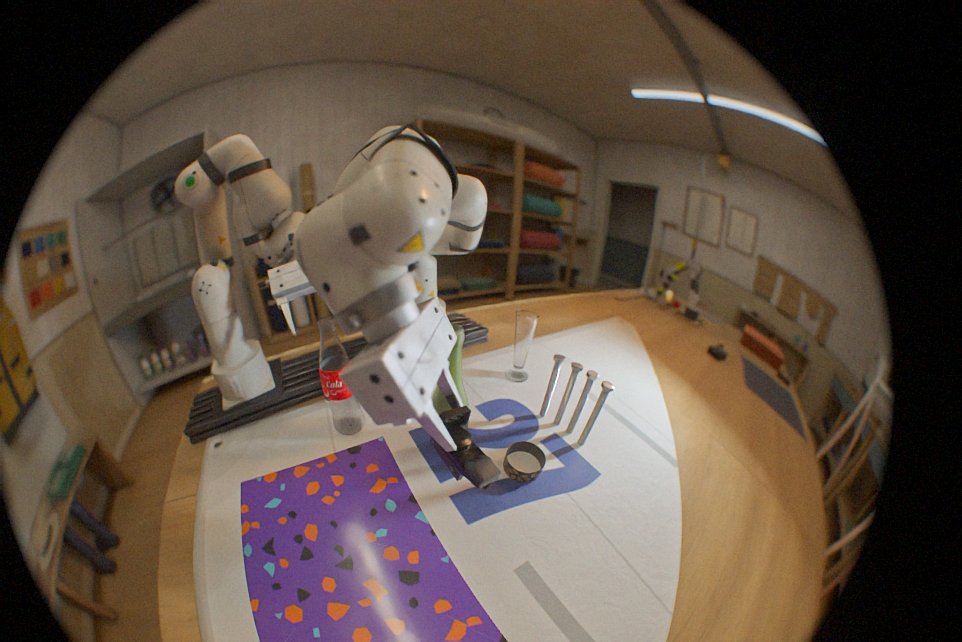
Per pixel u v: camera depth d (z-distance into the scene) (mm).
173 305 1538
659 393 530
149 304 993
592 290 3809
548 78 1241
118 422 883
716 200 1470
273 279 353
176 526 232
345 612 204
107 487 573
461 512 325
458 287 2633
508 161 2404
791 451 259
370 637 183
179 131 629
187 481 308
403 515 320
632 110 1267
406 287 178
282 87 926
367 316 175
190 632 108
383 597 226
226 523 267
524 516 315
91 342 622
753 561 132
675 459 359
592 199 3309
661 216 2407
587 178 3009
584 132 2433
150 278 1229
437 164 153
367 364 164
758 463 286
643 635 140
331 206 134
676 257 2485
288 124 1237
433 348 223
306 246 151
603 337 788
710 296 2191
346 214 128
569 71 999
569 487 347
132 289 1114
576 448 409
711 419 435
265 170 271
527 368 616
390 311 175
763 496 217
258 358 446
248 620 163
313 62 854
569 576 237
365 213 124
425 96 1559
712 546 200
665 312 1178
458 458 249
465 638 186
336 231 136
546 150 2101
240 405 425
